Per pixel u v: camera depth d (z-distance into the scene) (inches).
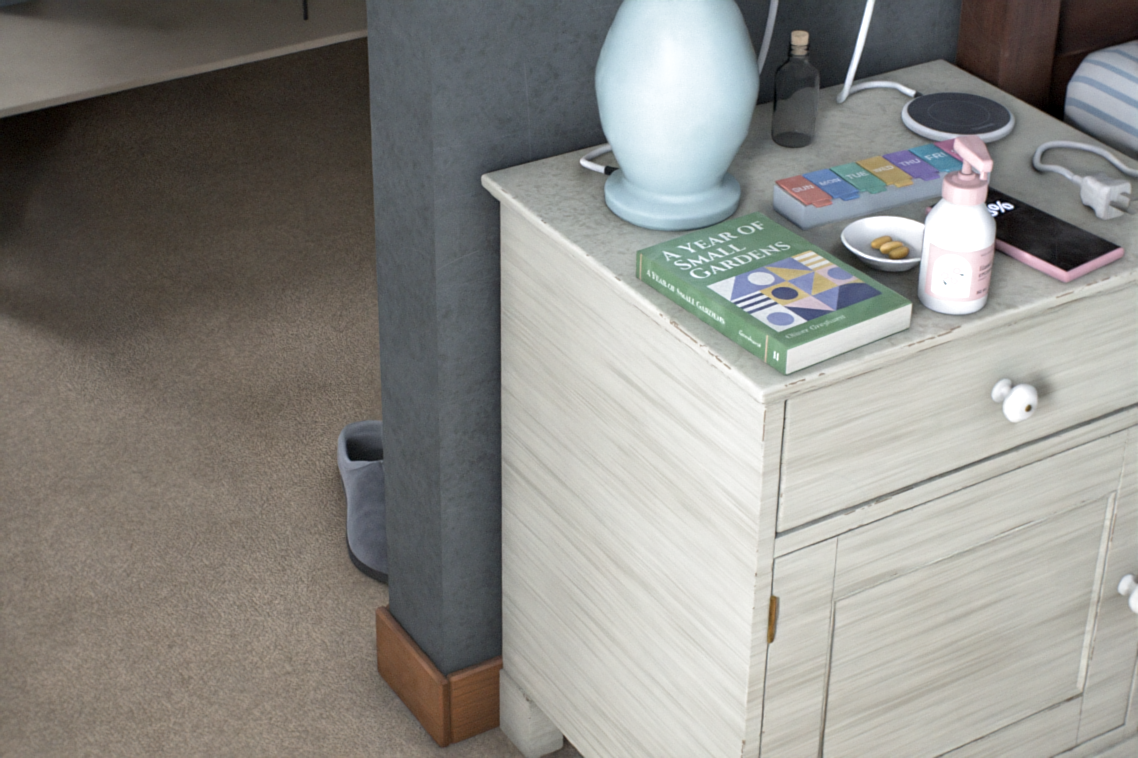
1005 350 67.70
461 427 78.79
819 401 64.17
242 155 132.03
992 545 72.09
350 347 112.11
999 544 72.27
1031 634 75.57
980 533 71.20
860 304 64.00
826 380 62.71
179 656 89.99
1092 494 73.56
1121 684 79.77
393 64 73.69
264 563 95.69
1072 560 74.91
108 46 122.39
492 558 82.54
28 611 92.53
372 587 94.24
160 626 91.72
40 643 90.65
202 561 95.78
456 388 77.84
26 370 109.80
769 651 68.11
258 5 128.04
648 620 72.97
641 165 69.23
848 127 77.19
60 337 112.72
